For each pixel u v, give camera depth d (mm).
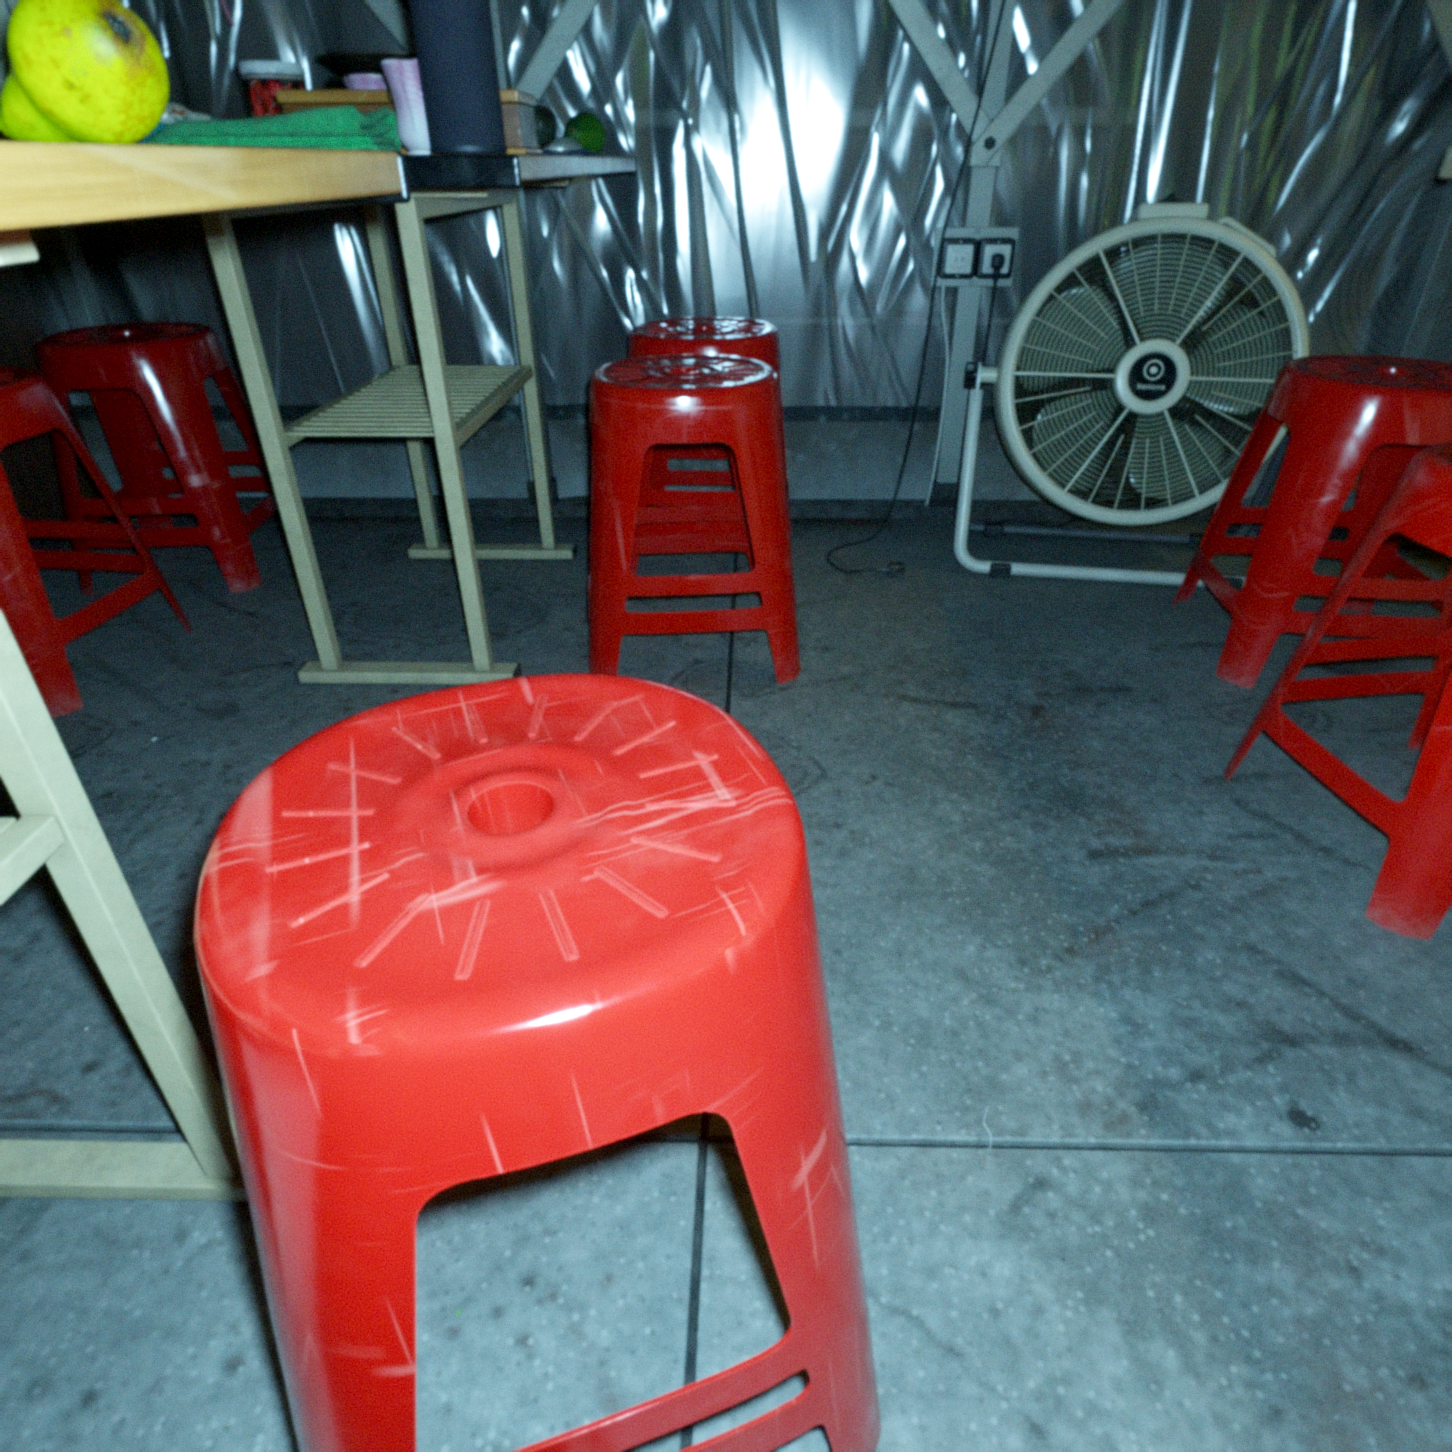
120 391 1900
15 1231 738
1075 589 1832
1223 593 1528
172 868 1117
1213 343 1742
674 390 1288
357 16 2005
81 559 1665
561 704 547
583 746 507
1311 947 999
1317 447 1349
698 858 426
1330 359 1467
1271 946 1001
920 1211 750
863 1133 810
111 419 1910
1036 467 1775
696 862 423
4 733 524
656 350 1667
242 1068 368
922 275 3255
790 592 1468
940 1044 891
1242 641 1477
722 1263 715
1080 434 1741
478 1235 734
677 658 1584
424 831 444
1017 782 1265
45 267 2281
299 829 445
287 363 2373
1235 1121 819
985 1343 666
